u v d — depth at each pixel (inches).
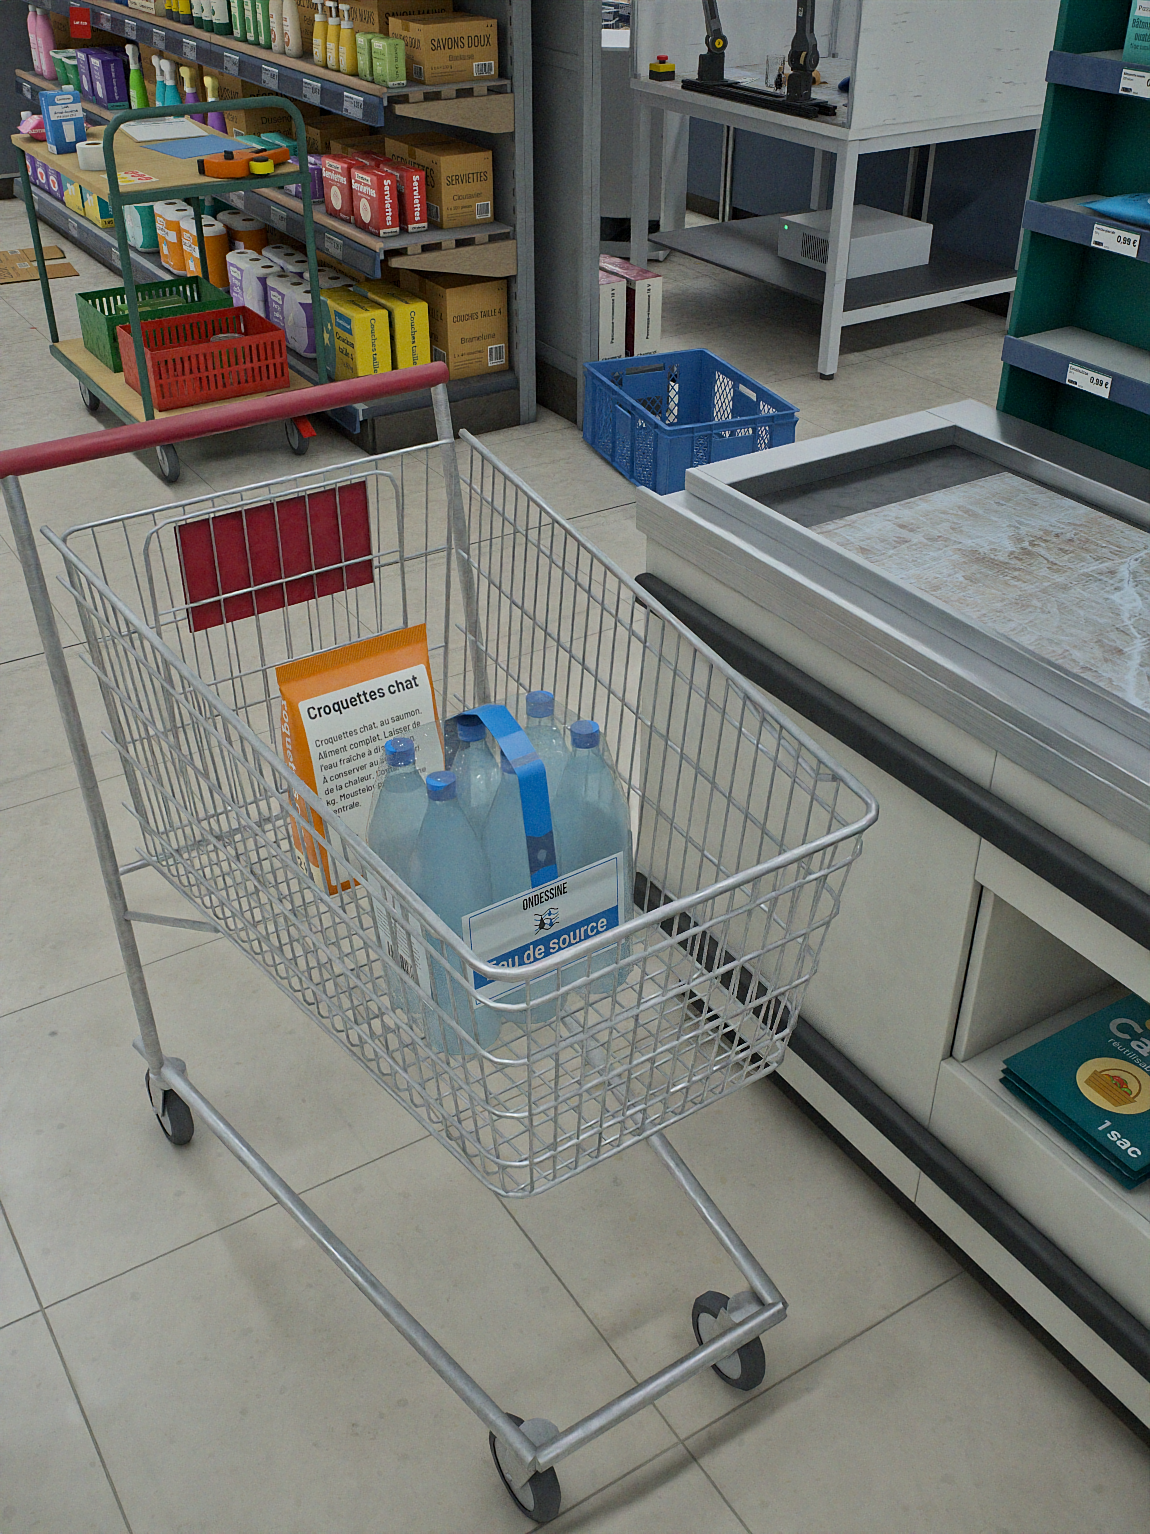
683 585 80.23
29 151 171.46
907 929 72.27
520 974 47.30
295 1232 81.98
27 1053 93.63
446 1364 66.90
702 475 81.05
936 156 226.52
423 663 72.72
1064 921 62.94
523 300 178.81
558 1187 84.62
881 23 178.23
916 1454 71.02
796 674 72.73
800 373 203.50
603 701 129.95
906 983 73.59
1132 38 74.96
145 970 100.23
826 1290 78.80
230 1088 91.10
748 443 163.85
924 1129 75.43
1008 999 72.47
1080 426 90.96
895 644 66.26
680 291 237.05
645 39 215.35
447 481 81.33
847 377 202.10
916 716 67.19
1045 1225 69.85
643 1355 75.52
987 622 69.21
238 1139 78.07
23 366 206.00
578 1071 92.31
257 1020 96.15
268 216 189.32
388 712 71.90
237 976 99.73
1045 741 60.20
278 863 110.26
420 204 171.23
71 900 106.58
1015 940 70.23
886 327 221.05
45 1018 96.31
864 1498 69.18
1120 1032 72.35
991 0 185.79
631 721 127.14
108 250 240.32
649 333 186.22
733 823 82.87
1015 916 69.22
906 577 73.19
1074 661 66.10
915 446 86.70
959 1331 76.70
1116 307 86.31
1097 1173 67.10
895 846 71.19
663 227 248.71
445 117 163.33
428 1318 77.35
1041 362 84.94
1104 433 89.59
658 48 217.03
